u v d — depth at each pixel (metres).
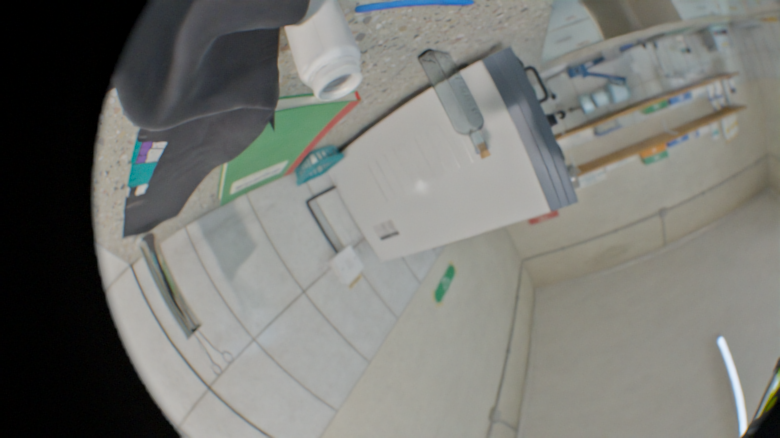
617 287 1.812
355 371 0.482
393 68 0.329
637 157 1.624
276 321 0.366
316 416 0.301
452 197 0.577
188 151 0.120
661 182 1.618
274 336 0.342
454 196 0.574
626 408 0.772
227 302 0.273
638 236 1.859
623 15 1.181
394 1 0.161
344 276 0.572
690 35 0.999
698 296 1.107
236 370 0.208
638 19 1.133
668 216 1.692
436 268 1.040
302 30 0.100
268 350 0.309
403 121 0.535
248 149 0.217
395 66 0.325
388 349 0.628
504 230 2.131
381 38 0.223
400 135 0.552
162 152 0.077
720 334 0.661
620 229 1.876
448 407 0.695
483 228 0.586
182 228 0.217
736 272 0.927
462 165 0.538
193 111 0.075
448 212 0.596
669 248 1.746
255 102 0.141
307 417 0.280
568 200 0.500
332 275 0.570
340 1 0.126
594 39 0.943
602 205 1.870
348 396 0.420
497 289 1.545
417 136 0.541
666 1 0.689
